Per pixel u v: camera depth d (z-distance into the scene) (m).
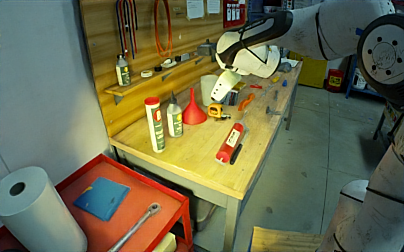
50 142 0.769
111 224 0.633
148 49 1.085
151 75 1.017
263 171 2.004
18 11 0.537
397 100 0.192
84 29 0.746
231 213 0.805
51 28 0.667
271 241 0.645
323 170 1.945
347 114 2.918
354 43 0.283
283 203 1.650
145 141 0.968
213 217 1.363
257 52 0.521
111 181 0.804
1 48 0.523
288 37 0.368
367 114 2.896
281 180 1.883
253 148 0.901
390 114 1.850
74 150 0.884
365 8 0.237
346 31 0.277
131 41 0.938
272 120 1.099
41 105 0.707
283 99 1.323
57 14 0.670
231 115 1.159
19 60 0.592
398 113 1.646
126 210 0.688
